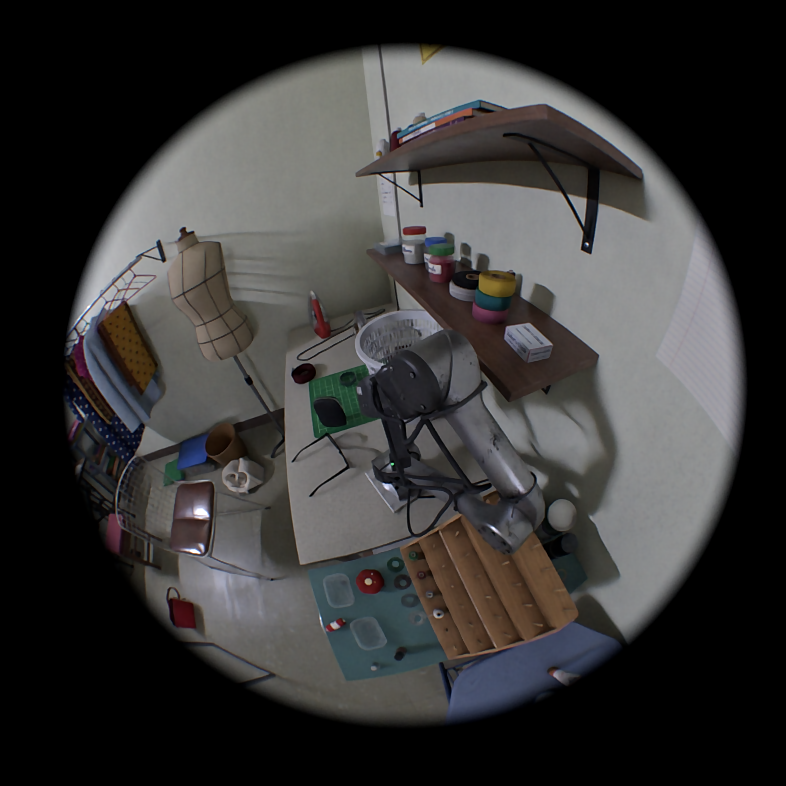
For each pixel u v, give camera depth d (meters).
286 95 0.467
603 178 0.168
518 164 0.291
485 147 0.220
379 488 0.641
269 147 0.676
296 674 0.532
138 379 0.825
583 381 0.365
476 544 0.383
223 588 0.865
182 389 1.327
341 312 1.482
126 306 0.710
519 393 0.284
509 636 0.236
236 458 1.468
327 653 0.676
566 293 0.343
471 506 0.316
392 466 0.417
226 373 1.424
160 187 0.488
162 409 1.325
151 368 0.961
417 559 0.458
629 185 0.137
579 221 0.227
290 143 0.706
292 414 0.869
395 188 0.827
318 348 1.160
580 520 0.416
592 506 0.378
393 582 0.442
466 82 0.220
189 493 0.874
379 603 0.405
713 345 0.110
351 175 0.950
